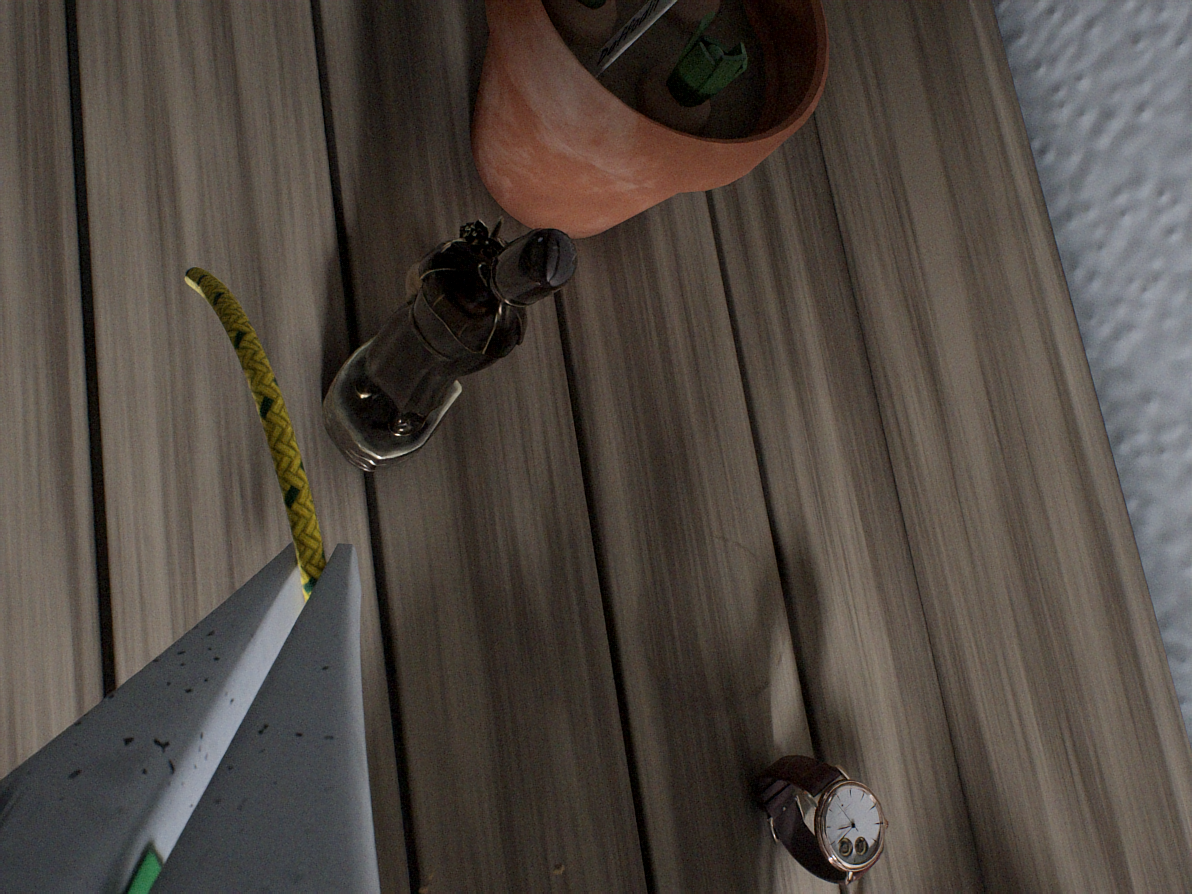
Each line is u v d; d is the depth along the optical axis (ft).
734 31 1.423
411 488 1.402
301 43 1.500
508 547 1.445
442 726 1.338
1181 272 1.383
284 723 0.458
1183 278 1.380
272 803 0.409
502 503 1.458
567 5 1.256
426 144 1.552
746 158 1.254
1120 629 1.406
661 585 1.546
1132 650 1.391
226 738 0.499
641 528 1.555
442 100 1.585
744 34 1.431
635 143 1.191
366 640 1.323
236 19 1.462
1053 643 1.513
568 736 1.414
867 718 1.658
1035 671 1.547
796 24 1.388
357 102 1.516
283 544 1.306
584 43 1.288
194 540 1.258
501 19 1.196
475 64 1.631
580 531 1.504
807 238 1.873
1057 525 1.493
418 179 1.530
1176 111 1.375
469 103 1.607
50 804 0.407
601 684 1.457
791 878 1.520
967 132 1.605
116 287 1.292
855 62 1.838
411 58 1.579
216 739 0.486
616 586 1.510
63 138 1.307
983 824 1.664
